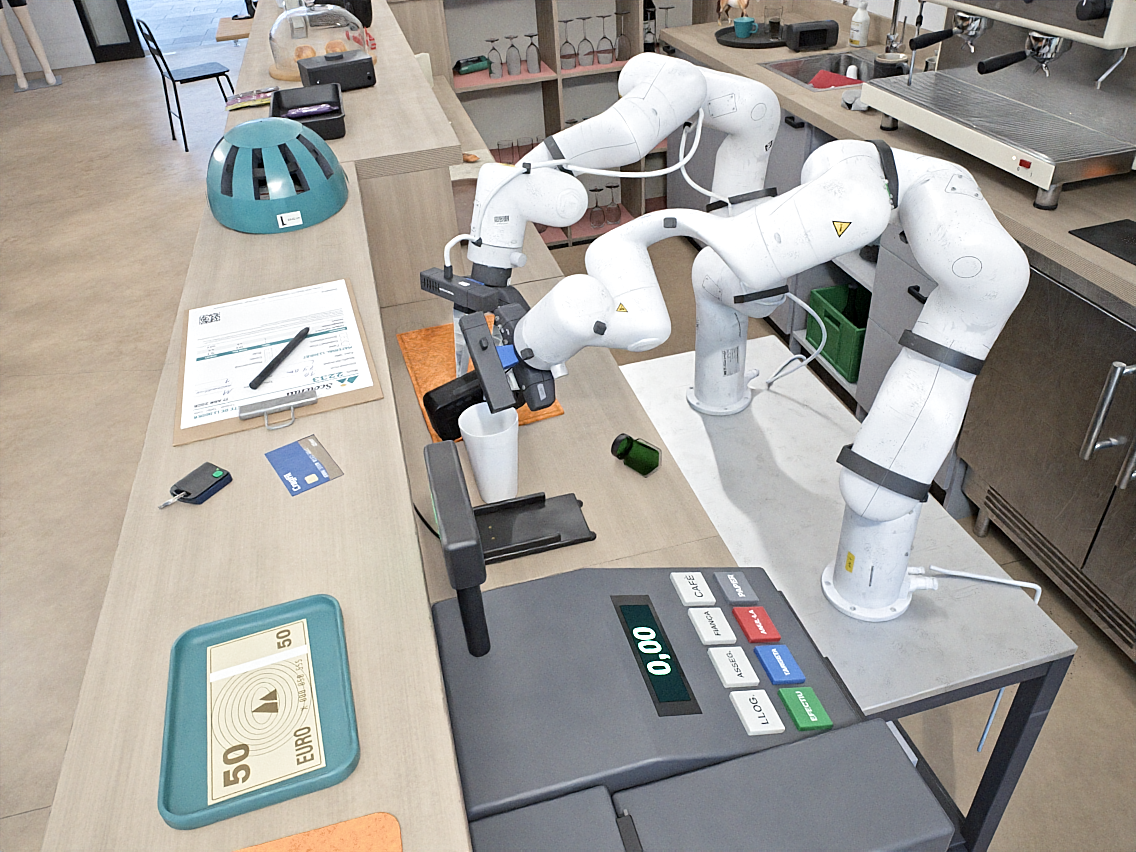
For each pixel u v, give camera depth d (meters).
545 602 0.855
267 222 1.346
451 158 1.681
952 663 1.122
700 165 3.531
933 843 0.667
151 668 0.655
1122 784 1.726
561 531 1.191
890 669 1.121
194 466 0.864
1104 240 1.684
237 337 1.075
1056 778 1.746
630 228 0.953
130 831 0.547
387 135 1.751
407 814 0.544
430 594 1.132
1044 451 1.889
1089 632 2.037
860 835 0.664
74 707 2.058
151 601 0.713
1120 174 1.967
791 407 1.616
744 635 0.858
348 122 1.850
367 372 0.984
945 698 1.117
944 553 1.284
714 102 1.292
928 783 1.528
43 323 3.770
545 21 3.605
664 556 1.160
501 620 0.840
